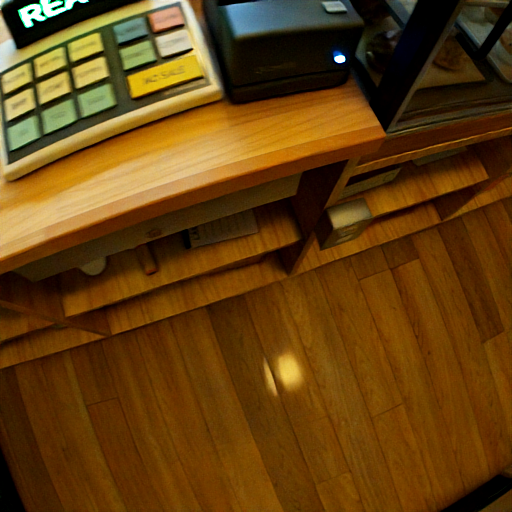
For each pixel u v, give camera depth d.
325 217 0.702
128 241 0.504
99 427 1.147
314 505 1.124
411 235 1.407
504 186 1.367
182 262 0.853
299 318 1.298
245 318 1.286
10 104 0.369
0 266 0.382
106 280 0.829
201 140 0.422
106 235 0.461
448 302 1.346
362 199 0.703
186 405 1.195
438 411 1.235
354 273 1.351
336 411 1.220
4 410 1.119
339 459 1.175
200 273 0.854
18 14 0.338
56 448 1.106
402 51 0.350
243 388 1.224
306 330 1.288
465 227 1.433
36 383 1.164
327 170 0.617
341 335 1.291
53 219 0.386
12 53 0.382
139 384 1.201
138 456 1.132
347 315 1.310
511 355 1.304
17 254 0.376
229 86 0.418
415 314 1.326
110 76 0.395
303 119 0.438
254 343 1.266
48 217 0.387
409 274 1.364
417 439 1.204
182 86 0.406
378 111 0.445
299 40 0.353
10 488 1.009
